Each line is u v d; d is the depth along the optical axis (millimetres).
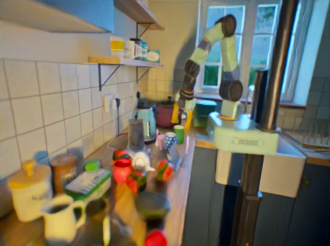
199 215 1456
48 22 515
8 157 567
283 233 1314
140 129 977
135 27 1490
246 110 1732
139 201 567
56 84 724
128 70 1406
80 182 625
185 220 1500
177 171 878
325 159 1110
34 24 557
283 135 1492
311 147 1262
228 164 1255
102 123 1092
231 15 663
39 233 521
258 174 801
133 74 1512
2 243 492
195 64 669
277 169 1180
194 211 1460
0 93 531
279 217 1301
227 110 789
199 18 1855
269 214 1318
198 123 1562
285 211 1276
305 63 1660
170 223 578
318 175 1181
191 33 1715
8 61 546
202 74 2015
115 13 1152
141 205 551
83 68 879
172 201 676
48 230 461
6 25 541
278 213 1300
